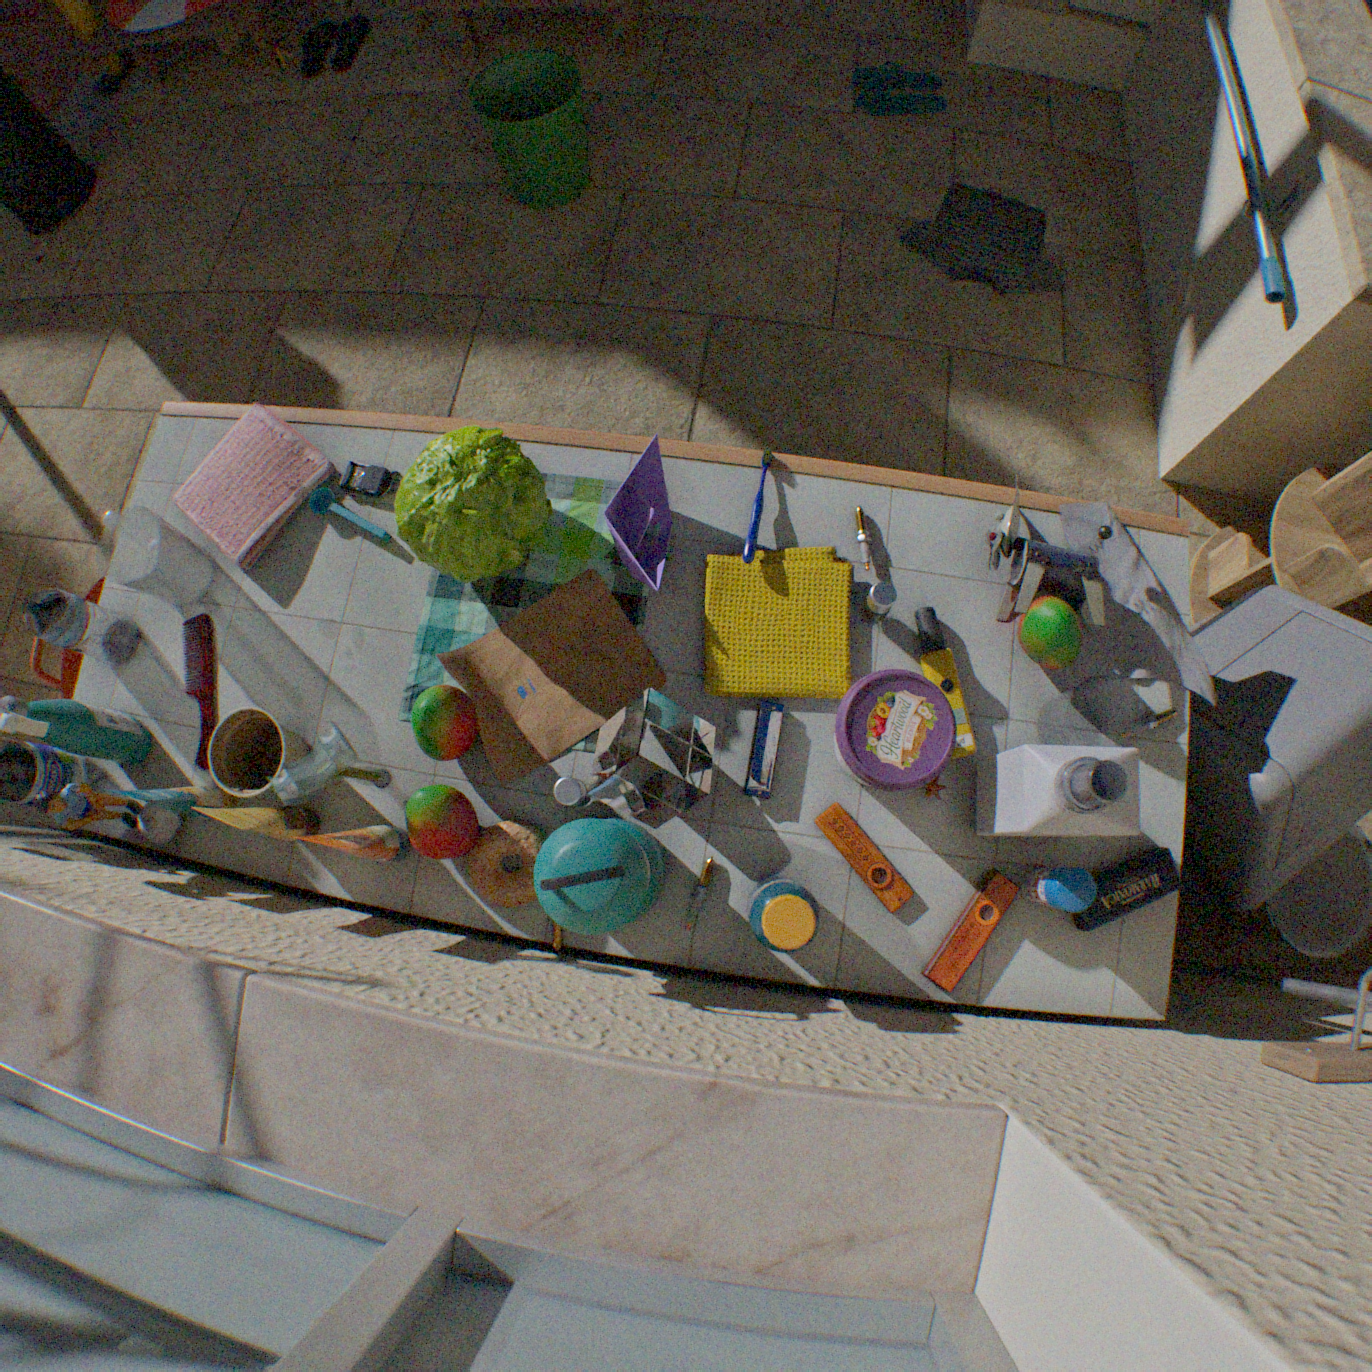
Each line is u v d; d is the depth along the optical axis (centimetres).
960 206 202.3
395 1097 46.8
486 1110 46.5
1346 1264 23.3
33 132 191.6
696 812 83.8
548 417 192.5
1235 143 146.8
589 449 93.5
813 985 79.4
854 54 218.5
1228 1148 38.6
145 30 199.6
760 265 200.3
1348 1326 18.9
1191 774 97.9
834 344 194.1
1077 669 85.3
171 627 91.0
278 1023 48.0
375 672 88.5
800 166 207.9
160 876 75.6
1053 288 195.6
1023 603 81.1
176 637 90.6
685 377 193.4
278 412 96.7
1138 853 80.7
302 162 217.9
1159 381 186.4
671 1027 58.3
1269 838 89.1
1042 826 65.6
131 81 236.5
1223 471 172.9
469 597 89.9
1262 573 153.6
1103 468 184.2
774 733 83.5
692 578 89.4
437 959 67.9
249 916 67.6
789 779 84.2
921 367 191.8
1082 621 86.1
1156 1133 41.7
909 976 79.1
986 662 86.0
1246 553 157.8
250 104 227.1
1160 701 84.2
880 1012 75.3
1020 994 78.1
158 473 95.9
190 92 231.3
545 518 85.6
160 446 96.9
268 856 84.3
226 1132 46.5
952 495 90.5
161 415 98.0
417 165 214.4
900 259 199.4
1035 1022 77.4
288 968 53.1
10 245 220.8
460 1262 42.6
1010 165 206.4
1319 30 117.4
